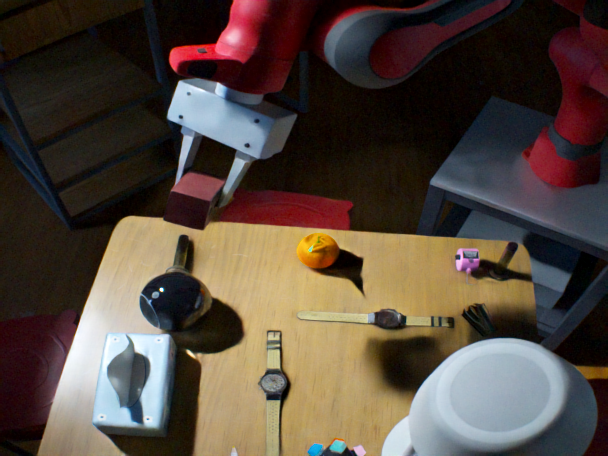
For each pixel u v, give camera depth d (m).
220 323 0.972
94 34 2.055
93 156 1.913
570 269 1.540
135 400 0.814
